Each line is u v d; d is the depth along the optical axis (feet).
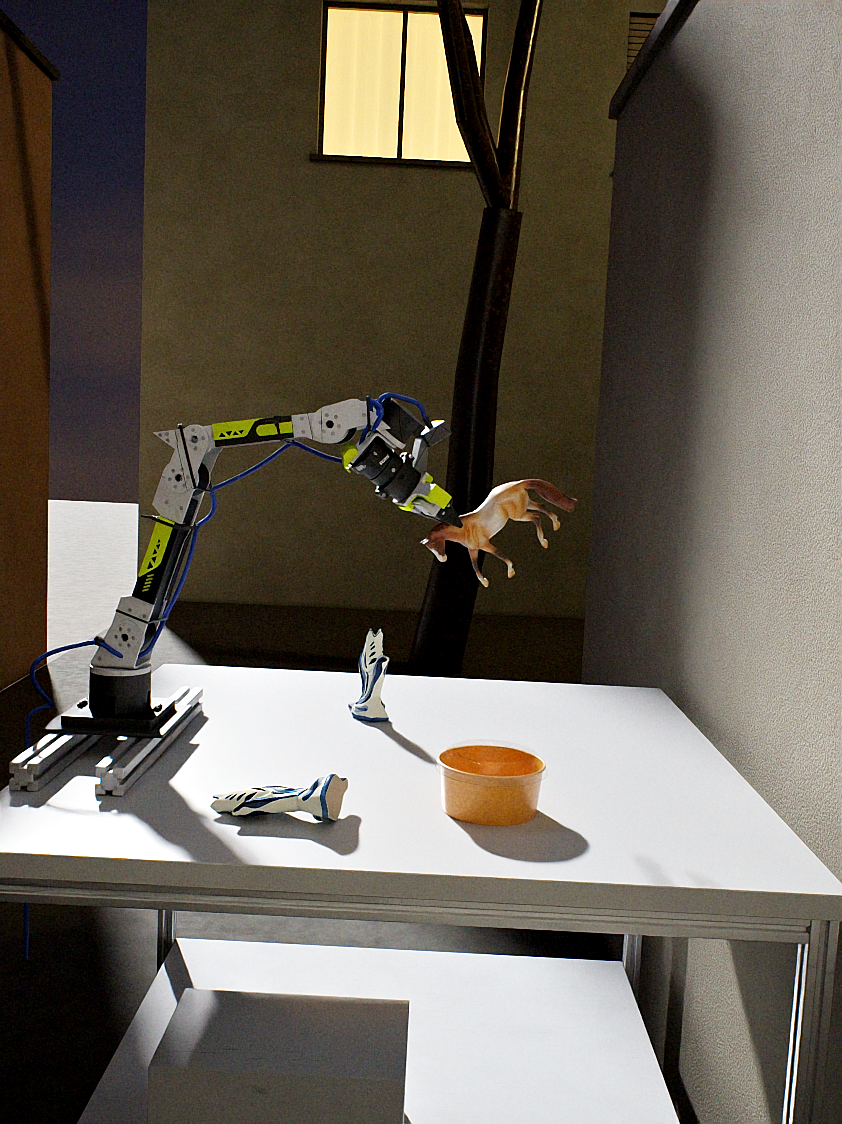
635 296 9.584
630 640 9.135
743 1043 5.796
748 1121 5.662
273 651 22.359
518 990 7.223
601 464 10.905
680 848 4.429
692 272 7.624
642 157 9.555
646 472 8.813
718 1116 6.168
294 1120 5.076
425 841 4.372
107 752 5.389
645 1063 6.422
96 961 8.872
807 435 5.265
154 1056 5.140
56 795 4.716
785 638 5.440
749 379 6.216
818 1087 4.135
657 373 8.578
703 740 6.166
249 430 5.159
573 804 4.924
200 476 5.273
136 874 4.055
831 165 5.114
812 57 5.433
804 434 5.306
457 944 9.483
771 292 5.899
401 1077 5.064
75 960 8.872
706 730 6.761
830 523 4.929
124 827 4.370
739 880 4.118
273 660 21.438
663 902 4.032
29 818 4.421
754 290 6.199
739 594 6.220
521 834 4.505
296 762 5.371
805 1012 4.103
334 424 5.094
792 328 5.544
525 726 6.293
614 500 10.129
